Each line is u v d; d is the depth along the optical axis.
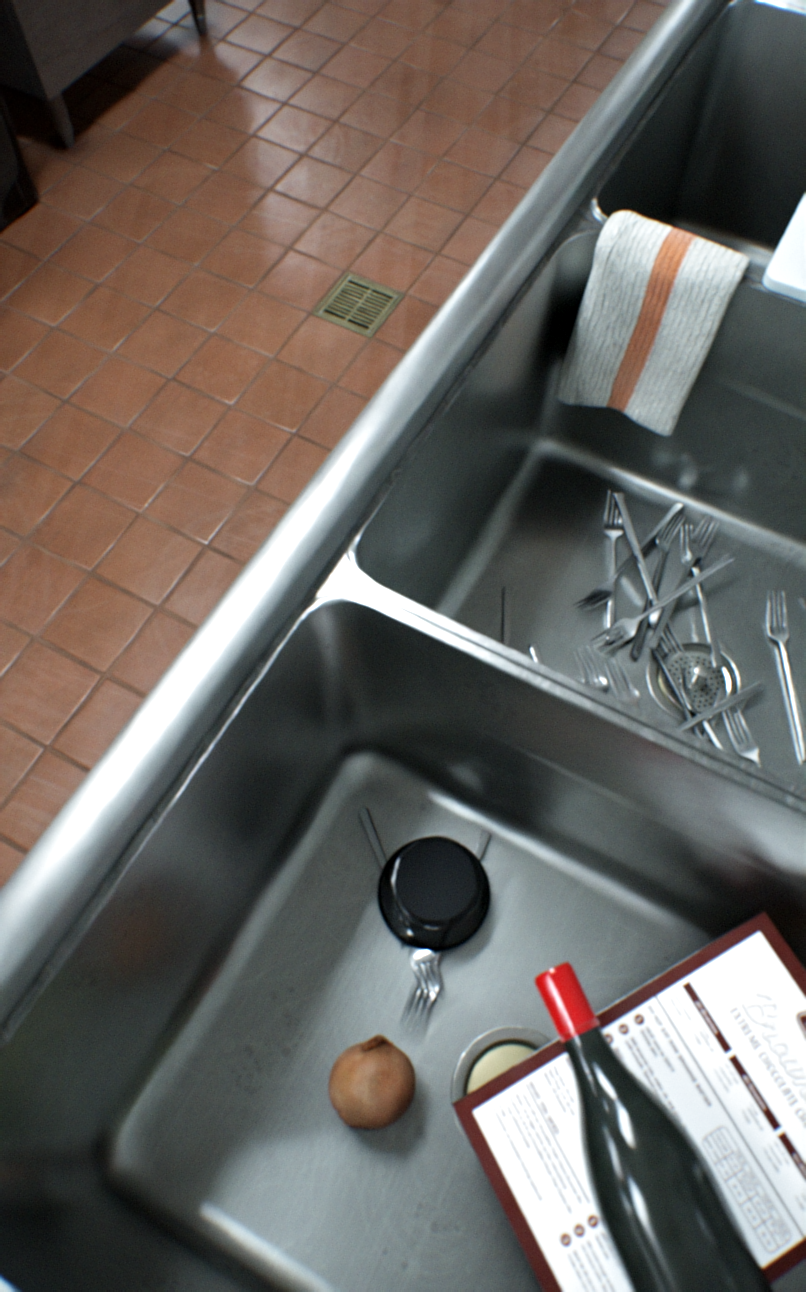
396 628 0.664
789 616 1.016
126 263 2.102
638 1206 0.540
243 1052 0.796
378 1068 0.724
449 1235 0.736
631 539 1.015
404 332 2.015
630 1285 0.546
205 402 1.908
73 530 1.750
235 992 0.818
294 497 1.797
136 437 1.861
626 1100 0.574
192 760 0.599
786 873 0.677
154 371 1.949
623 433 1.050
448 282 2.092
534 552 1.048
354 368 1.963
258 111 2.382
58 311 2.025
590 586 1.029
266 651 0.638
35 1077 0.573
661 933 0.850
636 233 0.832
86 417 1.883
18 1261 0.496
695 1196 0.541
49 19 2.043
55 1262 0.524
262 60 2.491
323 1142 0.765
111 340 1.987
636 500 1.086
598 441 1.081
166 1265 0.634
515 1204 0.607
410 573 0.858
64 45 2.107
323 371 1.956
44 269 2.087
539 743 0.707
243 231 2.164
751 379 0.902
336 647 0.718
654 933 0.850
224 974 0.821
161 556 1.726
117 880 0.561
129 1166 0.750
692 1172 0.550
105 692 1.591
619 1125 0.565
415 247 2.145
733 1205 0.604
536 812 0.843
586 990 0.826
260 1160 0.758
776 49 1.074
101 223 2.165
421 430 0.735
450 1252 0.730
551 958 0.839
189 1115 0.772
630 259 0.840
